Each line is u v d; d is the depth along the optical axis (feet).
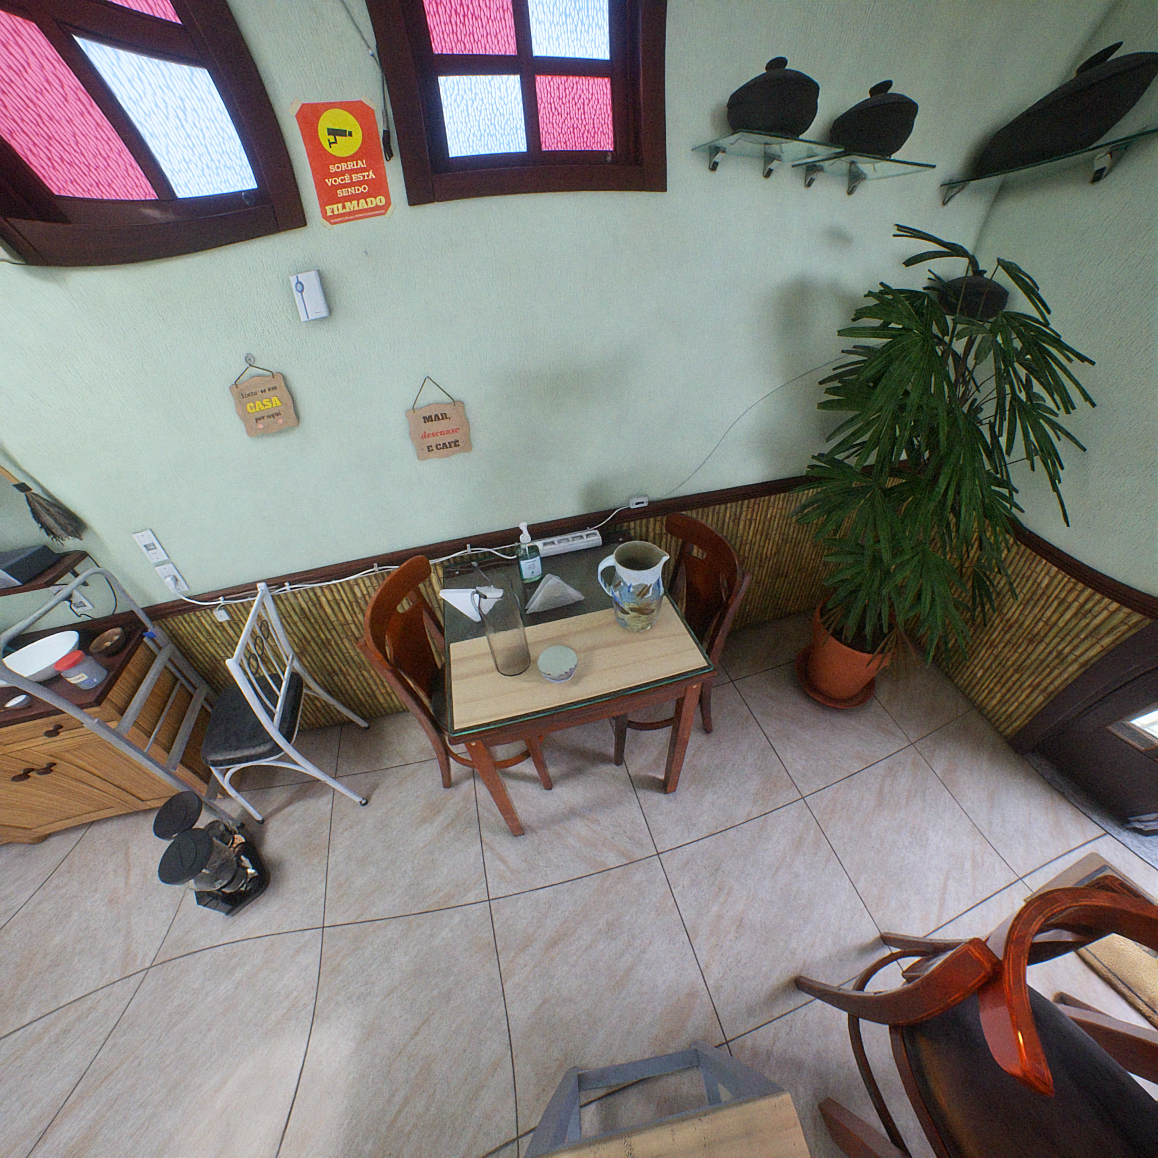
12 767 3.613
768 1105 1.445
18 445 2.918
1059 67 3.268
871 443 3.645
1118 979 3.152
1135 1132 1.938
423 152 2.621
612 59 2.652
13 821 4.123
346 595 4.835
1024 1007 1.451
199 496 3.694
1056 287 3.492
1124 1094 1.999
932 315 2.867
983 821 4.179
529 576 4.454
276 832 4.729
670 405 4.515
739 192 3.338
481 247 3.213
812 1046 2.936
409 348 3.547
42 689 2.816
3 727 3.230
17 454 2.950
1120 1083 2.020
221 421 3.386
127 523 3.574
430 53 2.399
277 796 5.133
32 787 3.881
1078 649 3.925
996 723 5.087
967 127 3.309
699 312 3.983
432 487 4.378
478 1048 3.083
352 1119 2.801
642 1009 3.288
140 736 3.830
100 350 2.726
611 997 3.393
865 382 3.667
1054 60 3.228
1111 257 3.176
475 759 3.524
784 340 4.358
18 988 3.586
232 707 4.501
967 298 3.809
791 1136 1.395
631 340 4.005
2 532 3.254
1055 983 3.140
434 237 3.071
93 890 4.087
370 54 2.212
